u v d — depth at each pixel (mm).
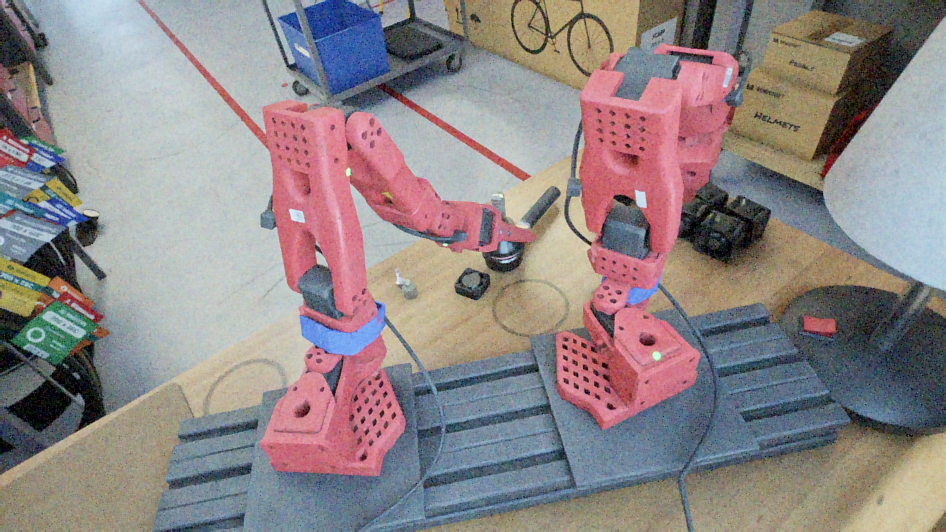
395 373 462
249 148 2739
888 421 405
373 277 624
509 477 389
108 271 2160
